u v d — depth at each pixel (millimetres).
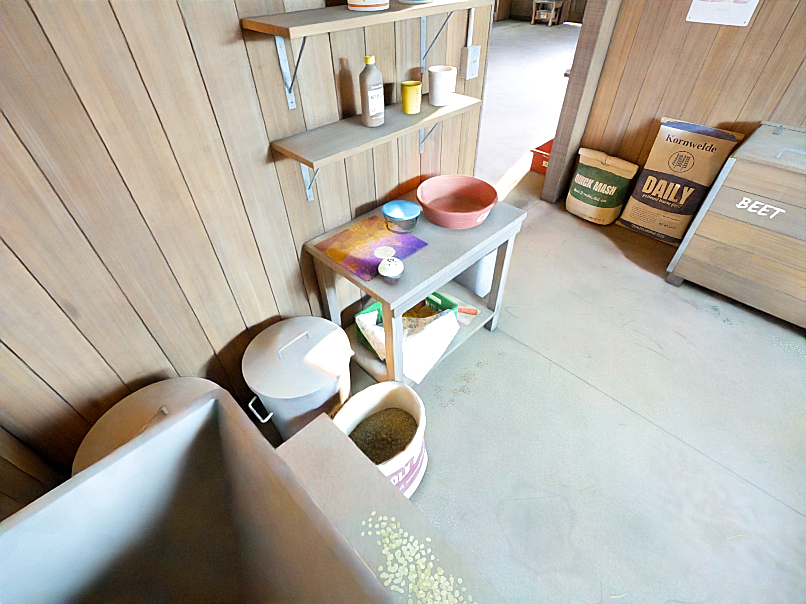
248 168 1237
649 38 2387
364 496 722
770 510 1475
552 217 3017
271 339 1431
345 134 1285
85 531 278
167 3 912
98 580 288
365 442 1389
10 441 1087
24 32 780
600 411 1789
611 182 2738
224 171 1189
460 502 1510
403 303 1340
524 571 1344
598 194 2799
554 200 3155
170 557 319
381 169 1646
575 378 1923
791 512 1469
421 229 1597
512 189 3356
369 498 720
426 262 1435
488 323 2132
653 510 1480
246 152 1209
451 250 1488
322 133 1294
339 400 1455
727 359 1997
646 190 2657
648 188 2642
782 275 1982
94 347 1168
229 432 316
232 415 309
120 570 297
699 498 1509
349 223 1637
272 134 1241
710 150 2342
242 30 1046
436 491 1541
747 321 2189
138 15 887
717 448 1654
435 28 1494
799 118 2107
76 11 816
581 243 2759
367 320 1865
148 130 1003
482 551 1389
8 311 978
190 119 1059
